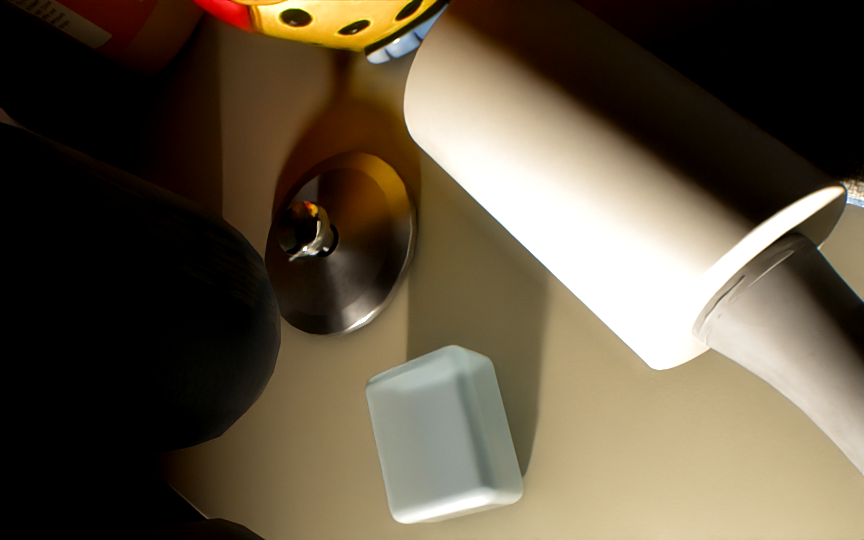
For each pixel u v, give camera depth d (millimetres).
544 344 211
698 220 141
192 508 673
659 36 196
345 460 254
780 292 143
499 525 216
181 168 321
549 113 161
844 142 159
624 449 195
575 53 162
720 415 181
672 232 144
